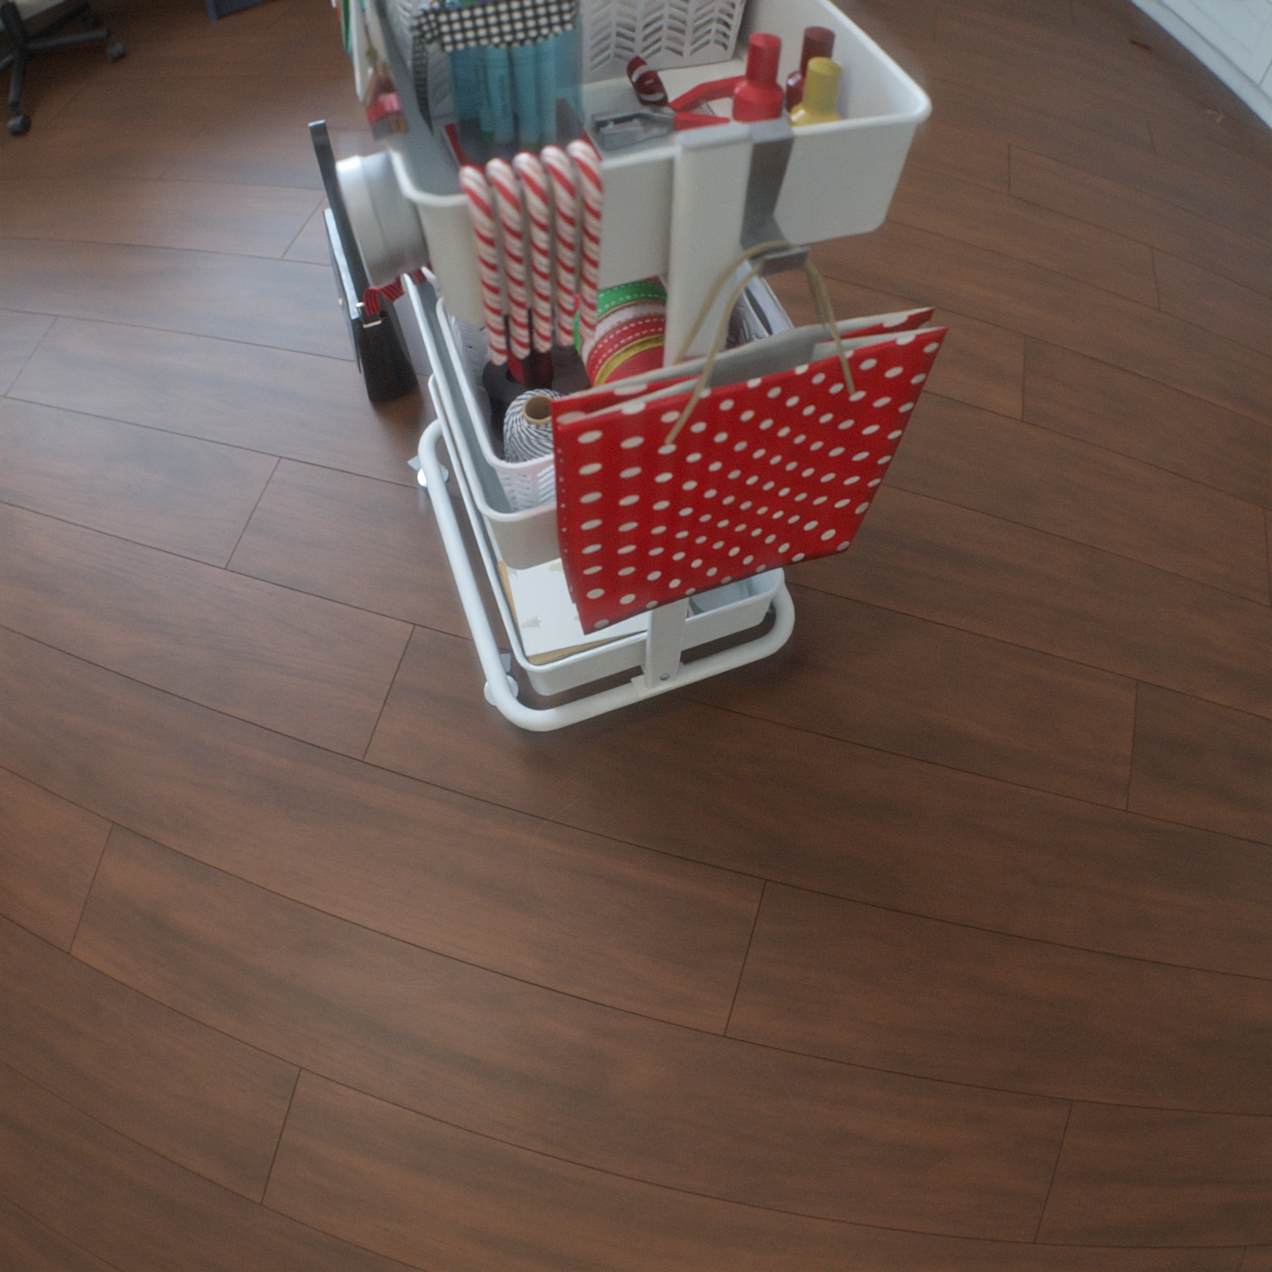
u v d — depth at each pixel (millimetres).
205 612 1158
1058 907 1016
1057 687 1133
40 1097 883
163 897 1003
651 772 1084
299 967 979
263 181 1517
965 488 1252
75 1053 913
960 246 1458
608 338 632
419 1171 888
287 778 1071
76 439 1276
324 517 1217
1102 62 1799
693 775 1084
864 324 555
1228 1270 799
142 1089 903
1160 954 987
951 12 1838
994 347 1363
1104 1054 939
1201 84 1817
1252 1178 852
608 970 990
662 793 1074
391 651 1140
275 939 991
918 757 1094
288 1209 858
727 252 460
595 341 642
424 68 450
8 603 1159
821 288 482
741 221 444
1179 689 1132
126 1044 925
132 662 1127
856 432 629
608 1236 863
